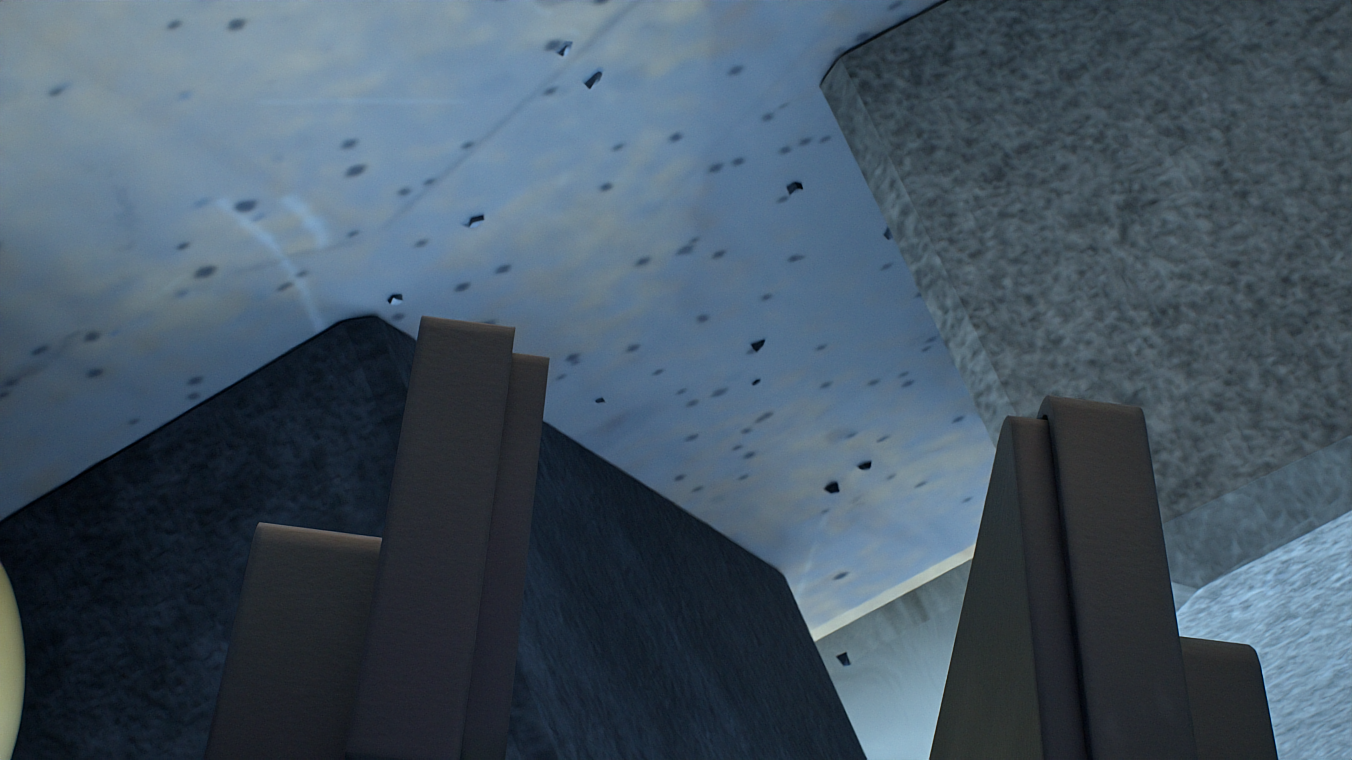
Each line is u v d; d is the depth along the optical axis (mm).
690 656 612
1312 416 490
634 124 523
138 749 534
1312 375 491
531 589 544
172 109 469
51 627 546
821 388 639
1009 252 511
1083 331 504
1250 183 503
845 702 892
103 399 533
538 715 515
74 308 506
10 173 467
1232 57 510
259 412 542
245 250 511
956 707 189
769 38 517
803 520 695
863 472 685
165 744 533
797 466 669
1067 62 517
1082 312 505
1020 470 179
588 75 505
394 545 163
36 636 547
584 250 554
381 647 157
